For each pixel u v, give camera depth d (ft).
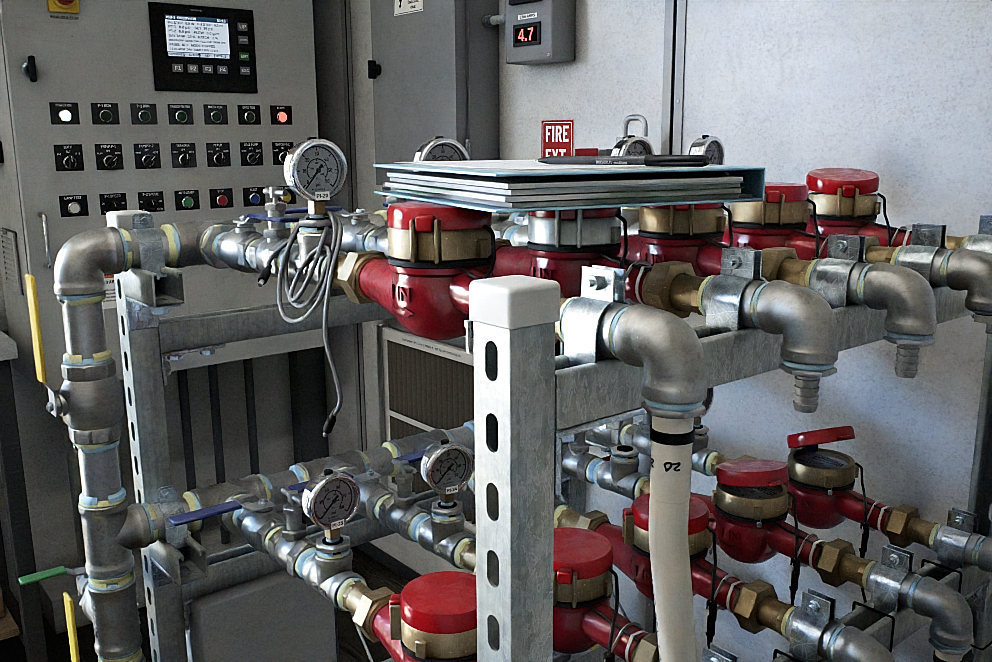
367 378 9.075
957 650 3.315
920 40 4.436
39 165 6.747
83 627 8.148
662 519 2.107
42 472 8.264
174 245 3.909
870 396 4.909
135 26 7.016
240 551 4.694
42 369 3.688
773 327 2.435
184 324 4.206
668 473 2.077
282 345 8.261
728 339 2.455
